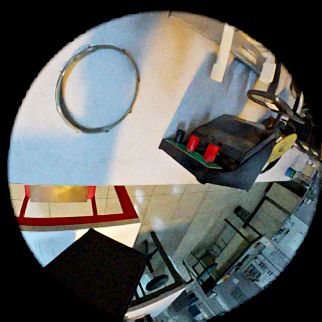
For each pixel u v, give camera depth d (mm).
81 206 1120
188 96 194
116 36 120
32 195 598
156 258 2275
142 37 131
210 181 142
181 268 3256
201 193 1938
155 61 151
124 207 355
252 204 3532
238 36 158
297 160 729
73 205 1078
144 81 157
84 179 178
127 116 167
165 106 185
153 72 156
